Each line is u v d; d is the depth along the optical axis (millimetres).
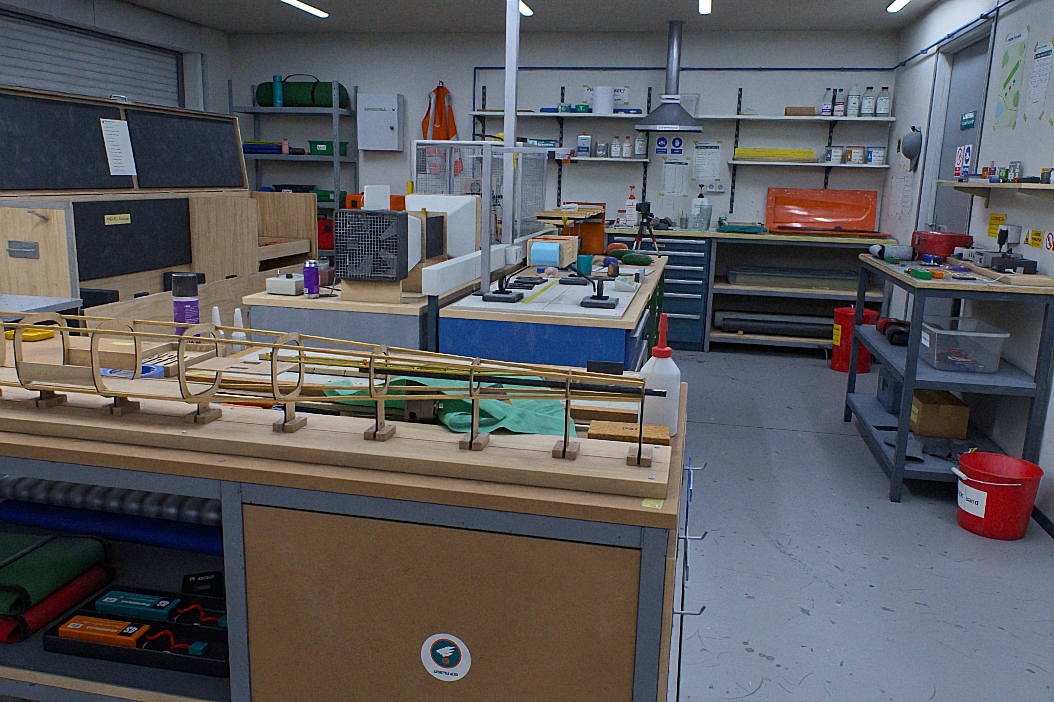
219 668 1238
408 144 7052
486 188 3000
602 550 1029
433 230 3280
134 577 1537
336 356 1695
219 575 1543
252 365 1209
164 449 1167
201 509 1592
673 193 6681
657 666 1040
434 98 6860
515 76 3704
